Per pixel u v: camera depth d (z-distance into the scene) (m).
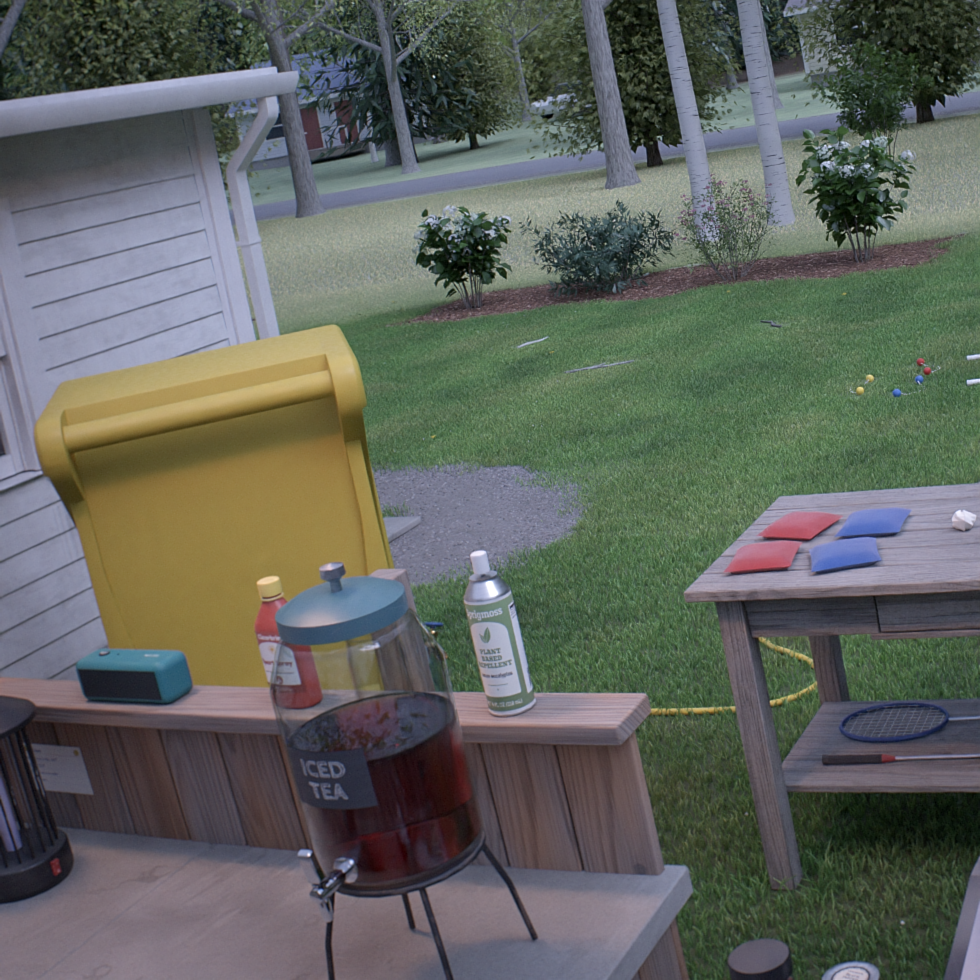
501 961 1.632
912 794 3.674
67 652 5.137
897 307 10.323
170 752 2.014
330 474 3.926
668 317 11.601
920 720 3.575
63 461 3.561
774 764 3.327
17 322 5.118
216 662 3.860
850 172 12.355
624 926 1.673
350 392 3.781
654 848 1.774
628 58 28.583
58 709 2.006
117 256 5.647
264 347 4.154
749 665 3.284
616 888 1.761
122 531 3.759
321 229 28.671
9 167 5.179
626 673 4.814
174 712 1.931
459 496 7.391
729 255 13.281
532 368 10.408
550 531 6.553
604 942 1.644
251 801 1.978
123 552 3.763
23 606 4.983
